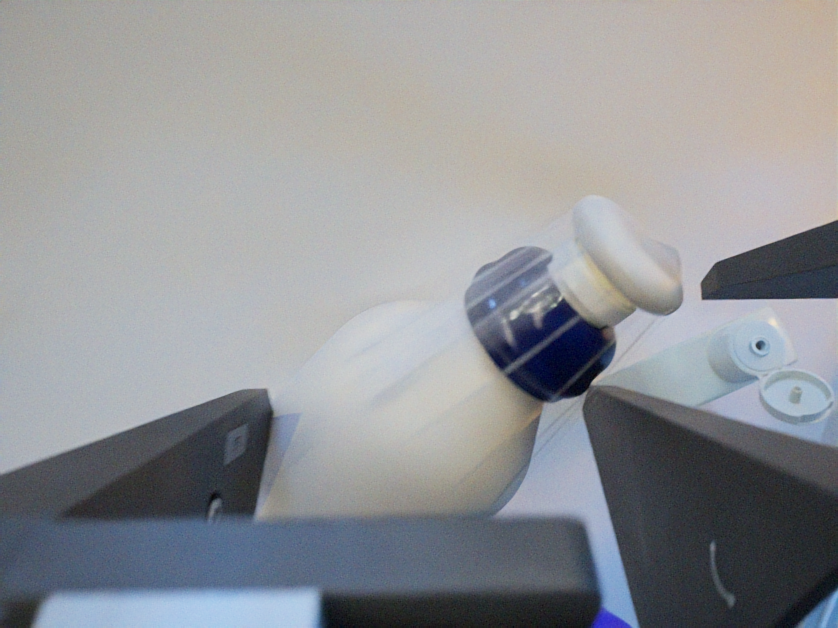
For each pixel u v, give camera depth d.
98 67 0.526
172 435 0.101
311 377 0.152
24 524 0.057
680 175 0.516
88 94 0.520
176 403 0.462
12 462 0.450
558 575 0.054
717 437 0.096
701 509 0.098
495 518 0.057
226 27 0.538
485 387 0.136
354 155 0.513
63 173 0.503
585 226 0.121
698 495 0.099
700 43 0.546
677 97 0.533
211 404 0.133
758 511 0.082
